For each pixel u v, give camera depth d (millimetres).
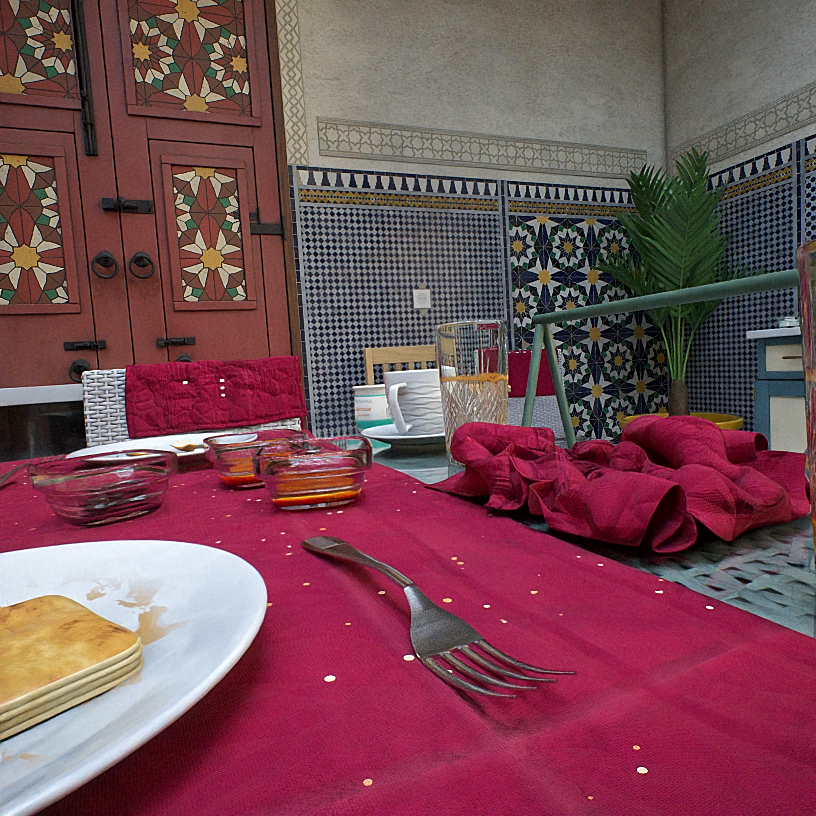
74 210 2061
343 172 2411
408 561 271
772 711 139
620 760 129
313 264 2383
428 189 2558
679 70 2935
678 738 134
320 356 2413
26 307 2010
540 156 2766
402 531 321
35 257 2022
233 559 228
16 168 1989
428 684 166
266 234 2314
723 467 302
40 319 2039
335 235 2411
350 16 2393
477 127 2637
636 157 2983
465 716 150
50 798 103
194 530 350
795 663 163
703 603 207
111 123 2091
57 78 2021
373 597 232
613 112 2918
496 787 124
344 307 2441
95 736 131
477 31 2613
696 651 174
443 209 2590
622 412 3031
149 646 183
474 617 208
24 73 1984
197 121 2198
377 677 172
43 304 2029
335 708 157
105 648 164
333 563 275
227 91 2232
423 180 2547
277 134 2302
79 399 1361
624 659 173
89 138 2042
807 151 2376
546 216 2796
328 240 2401
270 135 2301
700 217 2375
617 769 126
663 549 263
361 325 2473
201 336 2242
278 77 2293
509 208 2717
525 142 2732
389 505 382
